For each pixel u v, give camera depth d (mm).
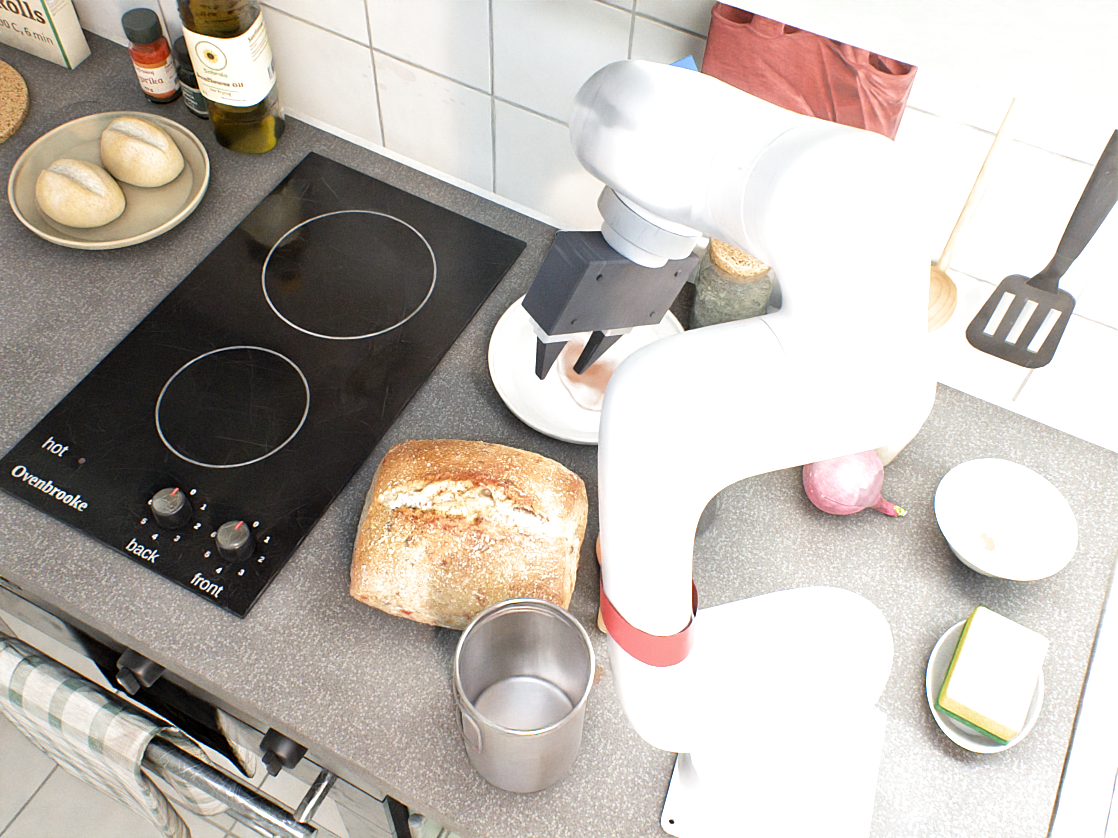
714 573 996
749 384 533
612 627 620
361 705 914
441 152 1256
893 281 528
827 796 810
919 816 880
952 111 916
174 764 1061
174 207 1229
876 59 867
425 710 913
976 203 893
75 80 1352
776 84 899
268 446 1051
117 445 1045
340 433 1062
